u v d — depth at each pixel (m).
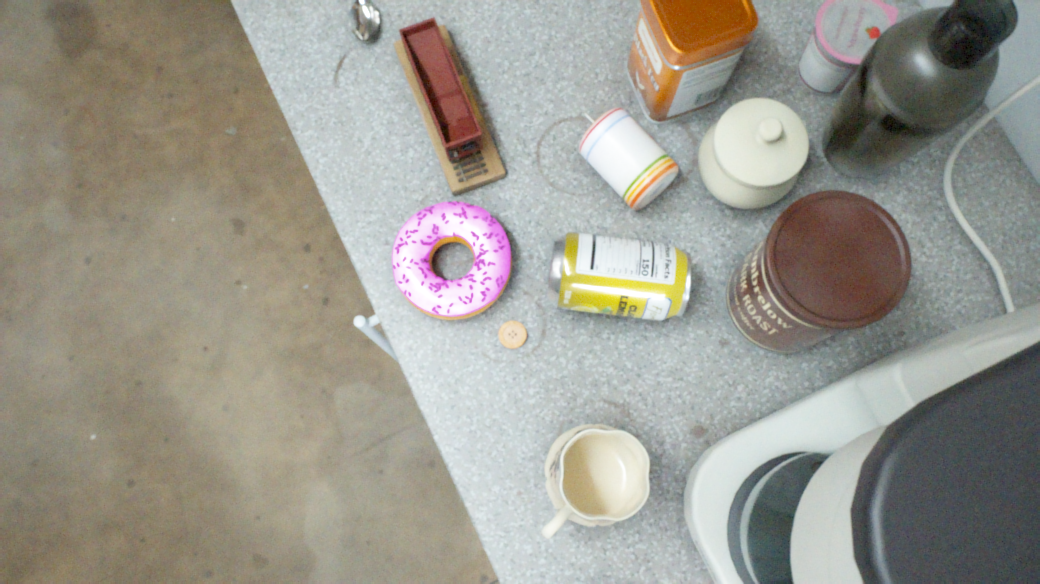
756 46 0.677
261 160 1.637
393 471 1.508
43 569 1.480
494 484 0.607
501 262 0.608
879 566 0.272
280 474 1.509
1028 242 0.640
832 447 0.570
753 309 0.569
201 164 1.637
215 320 1.571
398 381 1.542
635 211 0.649
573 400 0.619
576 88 0.671
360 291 1.579
